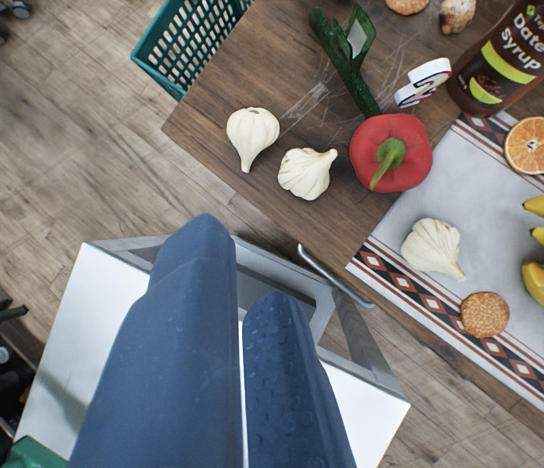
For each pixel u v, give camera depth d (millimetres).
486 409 1092
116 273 407
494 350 336
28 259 1374
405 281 349
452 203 340
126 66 1277
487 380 338
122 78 1281
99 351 414
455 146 337
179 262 60
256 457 59
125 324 52
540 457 1066
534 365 330
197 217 73
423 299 347
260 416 65
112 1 1281
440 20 337
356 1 351
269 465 56
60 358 424
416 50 342
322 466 51
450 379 1110
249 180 375
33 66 1349
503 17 233
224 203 1225
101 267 410
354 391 363
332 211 361
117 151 1292
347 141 356
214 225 69
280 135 368
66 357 422
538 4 194
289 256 1191
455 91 322
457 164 338
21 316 1388
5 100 1377
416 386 1129
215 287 51
